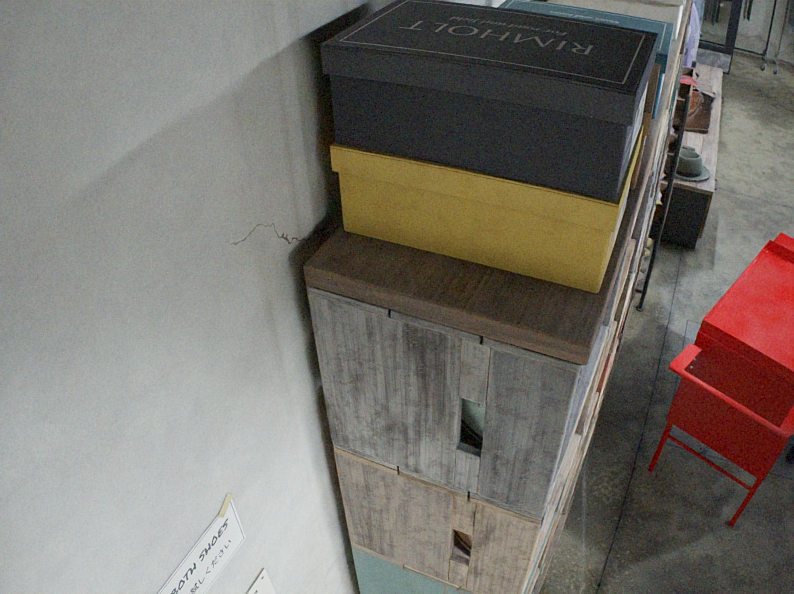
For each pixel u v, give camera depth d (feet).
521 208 2.259
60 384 1.657
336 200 2.871
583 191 2.122
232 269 2.292
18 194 1.384
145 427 2.047
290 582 3.495
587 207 2.142
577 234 2.240
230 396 2.487
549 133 2.049
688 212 13.165
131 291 1.842
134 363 1.929
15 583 1.602
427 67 2.077
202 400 2.318
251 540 2.937
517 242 2.372
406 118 2.251
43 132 1.401
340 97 2.314
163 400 2.106
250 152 2.202
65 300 1.609
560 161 2.093
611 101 1.874
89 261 1.658
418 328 2.475
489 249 2.447
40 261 1.499
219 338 2.325
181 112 1.832
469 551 3.856
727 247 13.655
